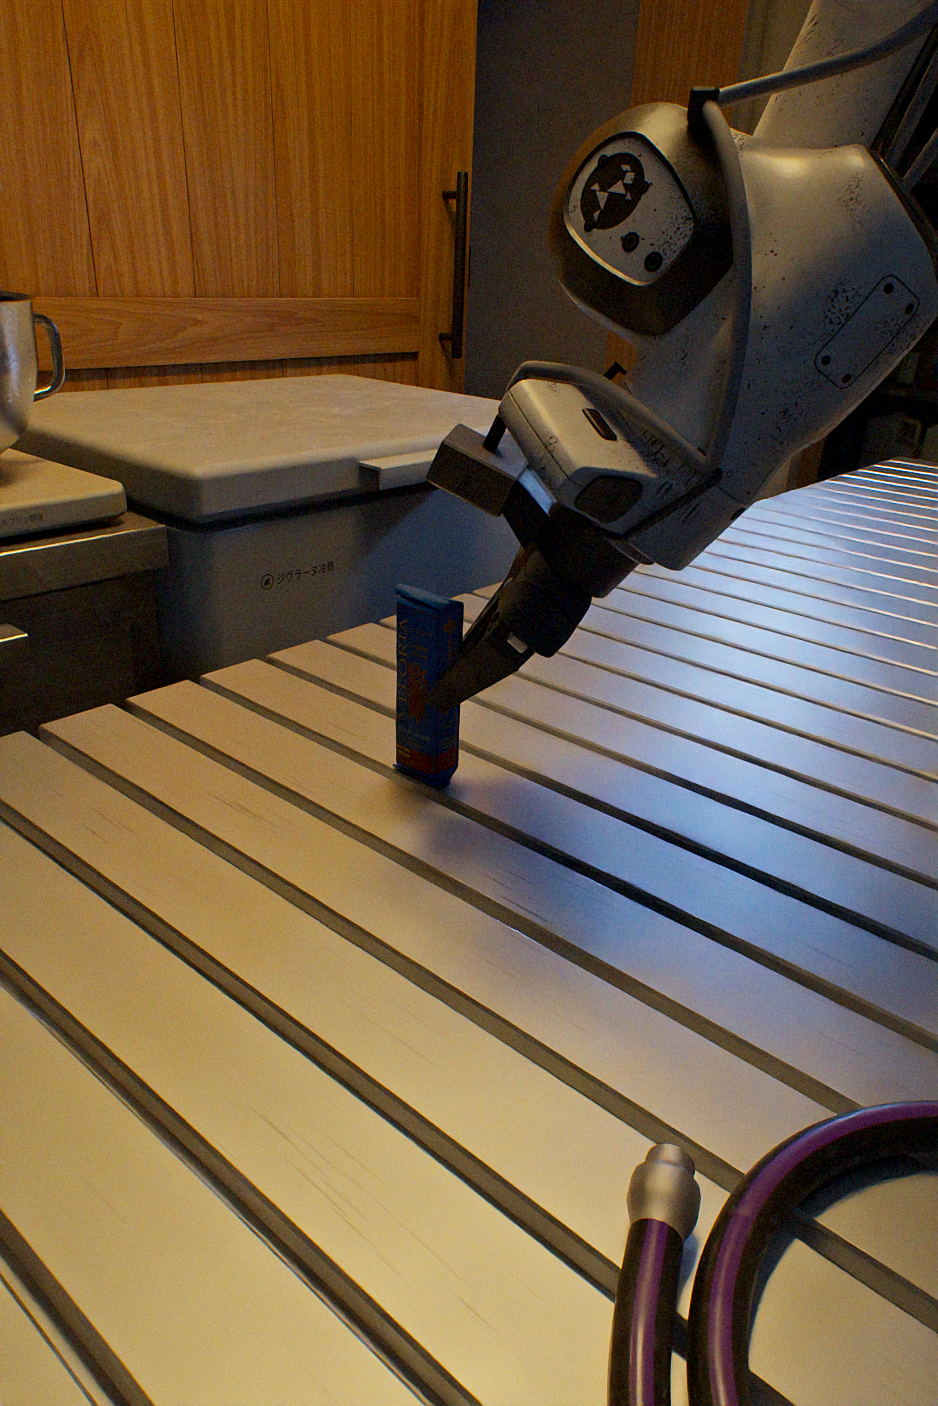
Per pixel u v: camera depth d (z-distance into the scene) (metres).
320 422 1.161
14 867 0.499
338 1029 0.406
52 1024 0.420
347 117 1.602
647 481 0.445
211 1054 0.391
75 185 1.328
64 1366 0.285
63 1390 0.280
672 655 0.804
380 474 1.031
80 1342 0.303
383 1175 0.345
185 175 1.433
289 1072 0.384
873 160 0.411
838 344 0.421
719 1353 0.279
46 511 0.847
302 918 0.471
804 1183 0.335
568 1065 0.396
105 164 1.348
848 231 0.409
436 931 0.466
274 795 0.573
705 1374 0.275
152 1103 0.375
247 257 1.543
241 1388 0.281
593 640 0.824
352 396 1.363
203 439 1.032
